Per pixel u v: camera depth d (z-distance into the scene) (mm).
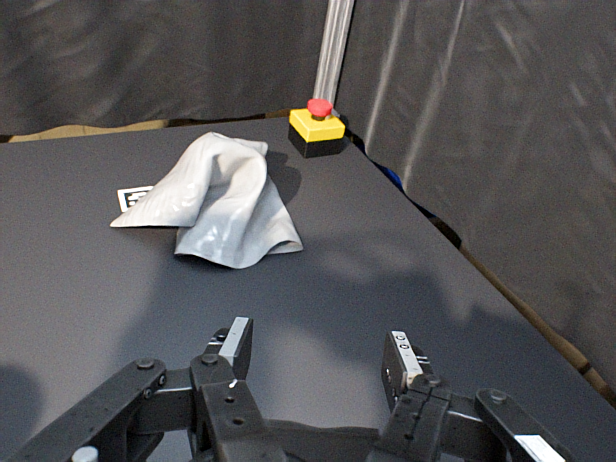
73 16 592
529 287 543
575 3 438
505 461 134
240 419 105
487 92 541
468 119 571
